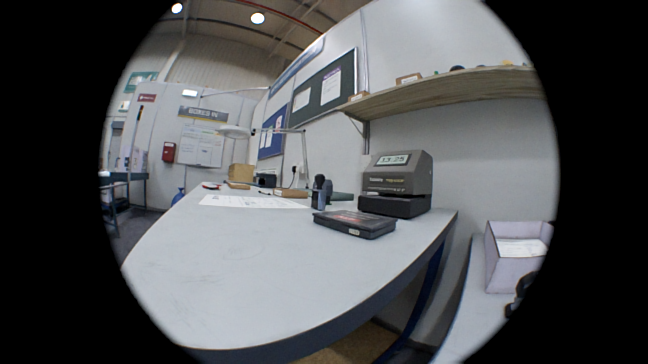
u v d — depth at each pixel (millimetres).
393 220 241
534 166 218
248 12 4506
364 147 856
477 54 358
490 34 245
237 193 599
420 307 417
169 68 3933
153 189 1830
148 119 1643
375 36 824
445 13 408
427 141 597
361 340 430
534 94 148
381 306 93
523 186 261
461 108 474
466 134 464
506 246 199
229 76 6731
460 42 409
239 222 217
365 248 168
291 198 643
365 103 651
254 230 194
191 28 3908
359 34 943
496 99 340
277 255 133
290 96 1720
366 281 100
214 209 265
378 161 439
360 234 205
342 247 170
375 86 825
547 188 149
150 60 2892
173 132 2130
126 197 1262
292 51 8263
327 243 180
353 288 91
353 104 673
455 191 492
